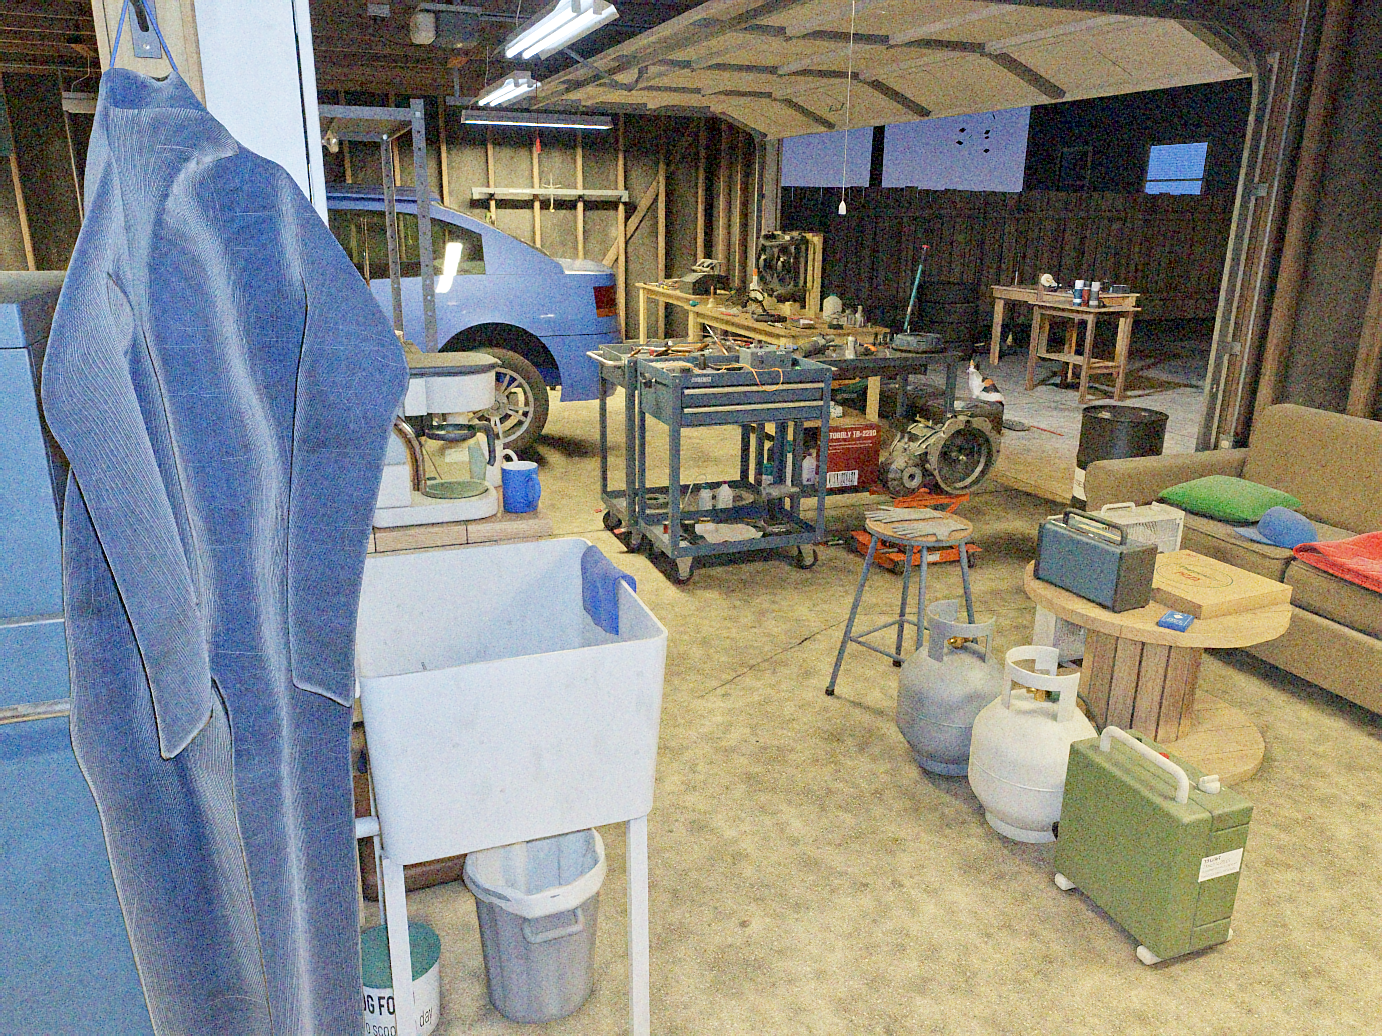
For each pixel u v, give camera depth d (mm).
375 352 1216
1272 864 2505
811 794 2772
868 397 6715
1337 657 3173
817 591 4245
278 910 1370
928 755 2857
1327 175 4042
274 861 1355
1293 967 2164
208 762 1378
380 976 1882
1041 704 2543
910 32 4587
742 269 9333
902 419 4528
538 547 2108
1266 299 4323
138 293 1128
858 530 5061
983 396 8274
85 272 996
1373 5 3818
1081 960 2173
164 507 1157
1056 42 4659
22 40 6704
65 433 1001
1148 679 2936
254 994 1511
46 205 8065
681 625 3880
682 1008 2027
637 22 5665
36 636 1326
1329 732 3149
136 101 1137
